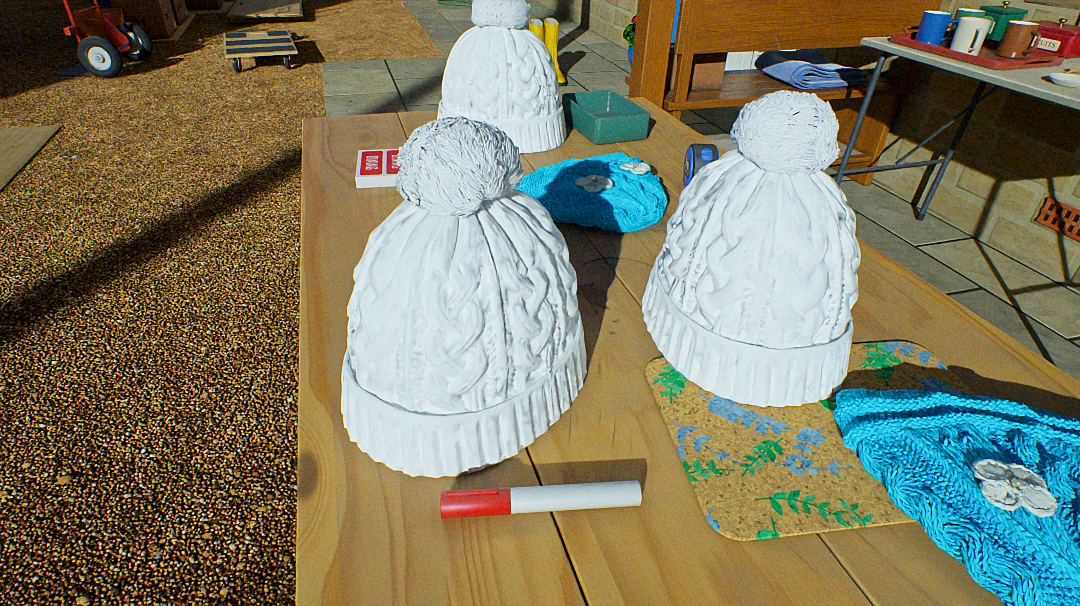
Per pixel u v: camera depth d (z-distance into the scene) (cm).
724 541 40.6
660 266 60.0
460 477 44.3
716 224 49.5
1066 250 214.6
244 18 559.3
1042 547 36.1
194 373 166.8
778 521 41.6
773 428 48.8
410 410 42.6
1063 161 211.4
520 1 92.1
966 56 178.4
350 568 38.2
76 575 117.9
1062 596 35.1
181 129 325.7
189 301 194.6
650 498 43.3
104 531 126.0
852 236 47.8
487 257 40.4
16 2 614.0
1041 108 215.4
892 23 241.7
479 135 39.7
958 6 238.4
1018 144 224.6
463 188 39.1
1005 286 215.9
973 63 177.0
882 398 47.3
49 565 119.6
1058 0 205.7
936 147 256.3
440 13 630.1
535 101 95.4
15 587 115.7
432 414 42.7
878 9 236.5
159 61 438.4
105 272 207.3
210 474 139.3
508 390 44.4
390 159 90.0
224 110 351.7
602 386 52.8
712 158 82.4
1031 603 35.0
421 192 39.6
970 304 205.7
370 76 421.1
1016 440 43.0
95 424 150.9
